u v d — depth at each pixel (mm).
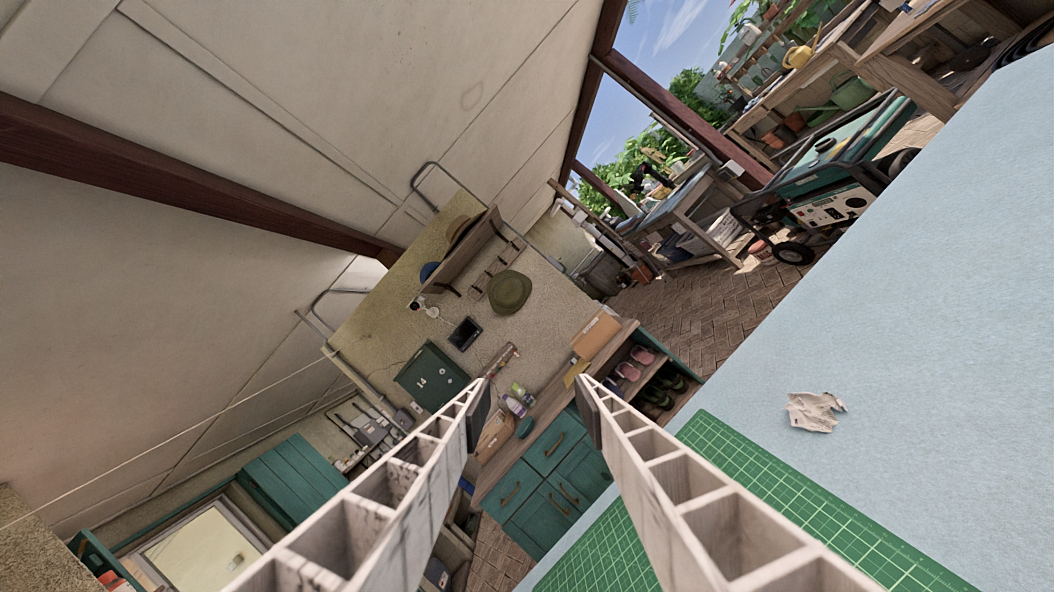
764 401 482
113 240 760
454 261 1298
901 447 312
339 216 1355
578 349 1200
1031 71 522
